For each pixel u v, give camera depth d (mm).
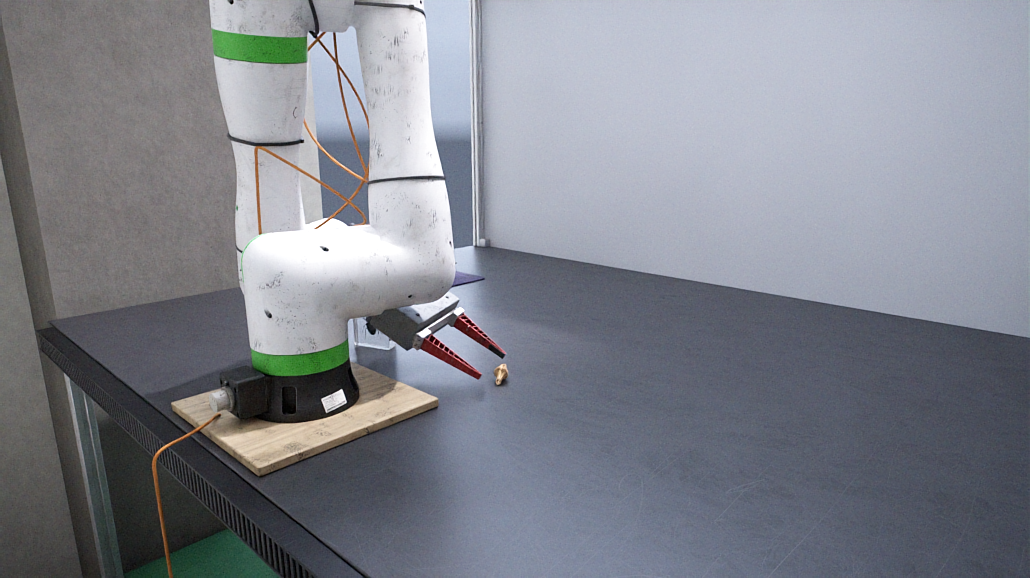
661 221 1805
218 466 809
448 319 1138
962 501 723
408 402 955
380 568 616
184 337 1301
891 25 1348
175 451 847
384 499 731
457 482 765
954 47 1282
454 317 1133
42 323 1610
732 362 1153
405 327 1050
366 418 903
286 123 920
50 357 1310
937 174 1340
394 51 927
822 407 967
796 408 964
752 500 726
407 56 935
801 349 1220
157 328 1360
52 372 1635
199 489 808
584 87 1901
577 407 970
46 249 1438
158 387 1049
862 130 1420
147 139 1547
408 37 933
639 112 1791
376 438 874
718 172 1665
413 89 945
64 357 1218
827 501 724
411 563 623
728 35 1584
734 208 1653
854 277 1486
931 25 1301
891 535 663
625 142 1839
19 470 1733
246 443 832
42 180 1412
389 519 693
